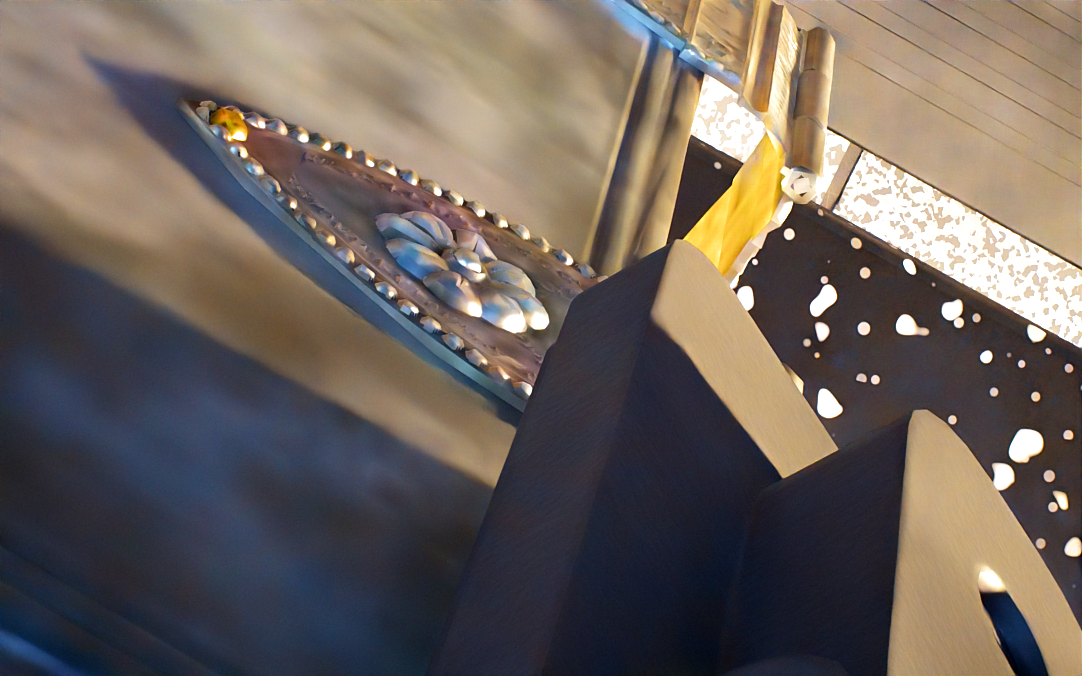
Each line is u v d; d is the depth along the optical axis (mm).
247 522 117
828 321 428
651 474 108
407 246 142
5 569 105
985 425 433
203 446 119
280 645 111
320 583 116
